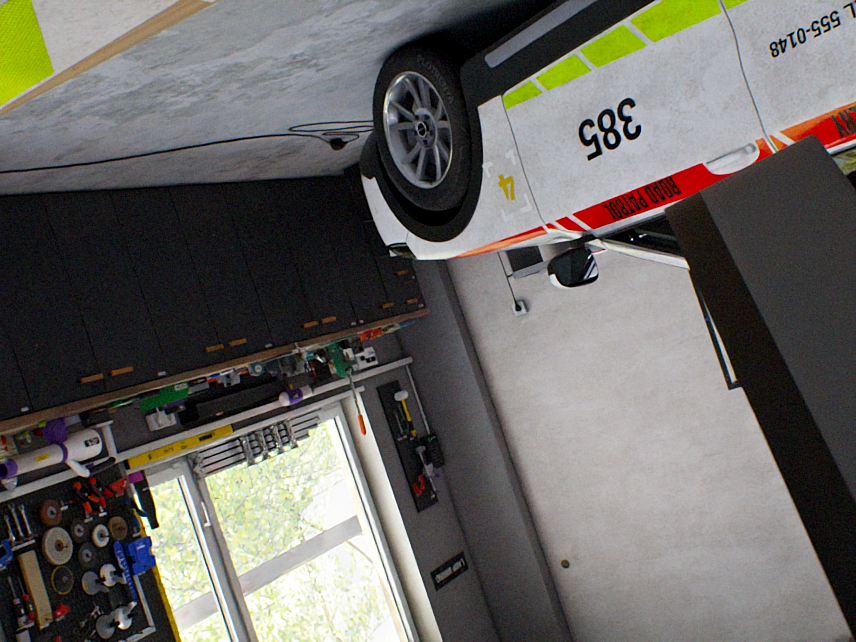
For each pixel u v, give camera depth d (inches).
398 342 363.19
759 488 329.93
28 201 220.35
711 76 152.22
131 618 238.84
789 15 141.68
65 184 223.64
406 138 213.38
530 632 357.67
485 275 355.65
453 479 361.99
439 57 197.64
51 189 223.90
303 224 292.24
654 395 338.93
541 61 176.19
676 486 339.53
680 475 338.66
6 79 42.82
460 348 355.74
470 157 196.98
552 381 351.04
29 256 216.73
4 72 42.09
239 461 291.39
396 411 349.92
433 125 203.92
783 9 142.22
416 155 210.78
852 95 137.21
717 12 149.32
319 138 256.01
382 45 200.24
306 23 174.55
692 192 161.19
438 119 203.22
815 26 138.78
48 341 214.68
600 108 169.49
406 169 211.73
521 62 179.99
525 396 355.12
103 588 233.82
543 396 352.77
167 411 257.99
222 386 290.50
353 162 300.78
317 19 174.39
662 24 156.51
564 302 346.55
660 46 158.10
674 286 332.79
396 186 219.43
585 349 345.67
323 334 285.89
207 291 255.06
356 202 315.63
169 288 245.39
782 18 142.55
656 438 340.22
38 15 38.38
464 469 360.07
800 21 140.46
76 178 221.83
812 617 328.27
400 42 202.12
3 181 206.67
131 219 241.91
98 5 39.30
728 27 149.00
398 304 318.38
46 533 229.74
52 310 217.57
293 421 313.29
